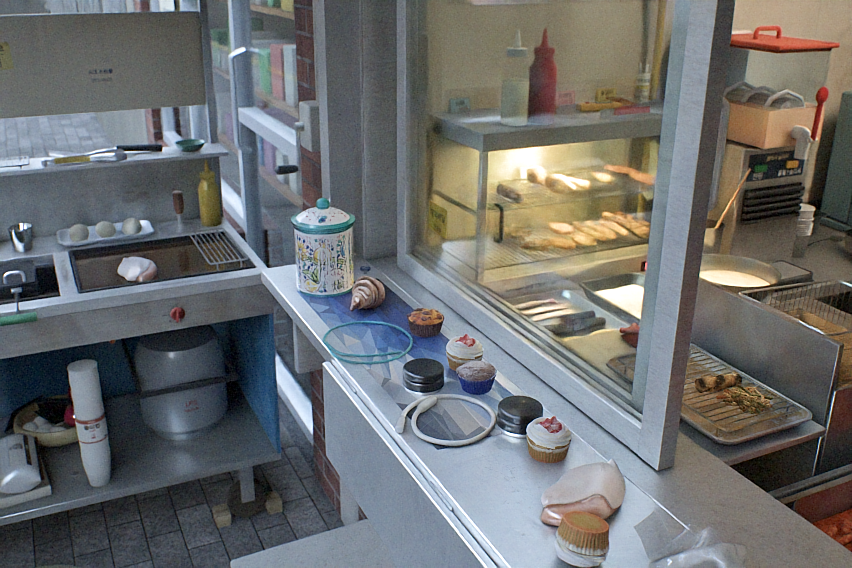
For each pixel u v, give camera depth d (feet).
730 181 7.143
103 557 7.856
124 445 8.289
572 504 3.577
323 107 6.186
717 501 3.757
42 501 7.433
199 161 8.762
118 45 8.043
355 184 6.564
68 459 8.050
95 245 8.102
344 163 6.492
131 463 8.000
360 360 5.009
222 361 8.426
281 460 9.388
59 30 7.783
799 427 4.401
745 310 4.827
